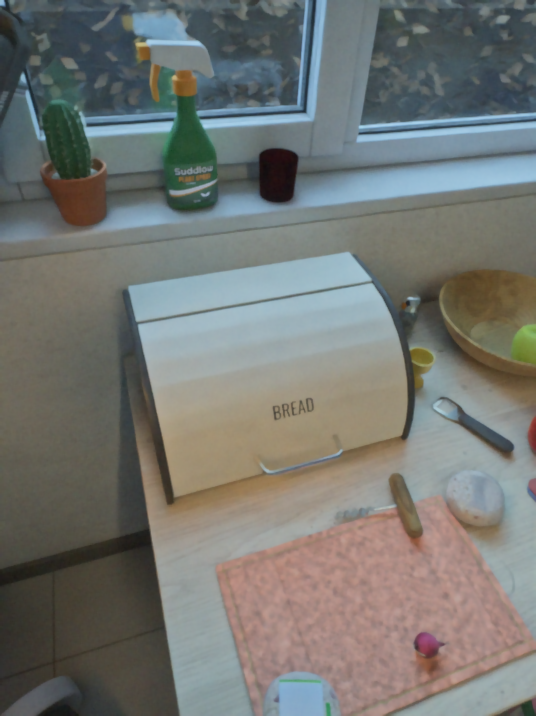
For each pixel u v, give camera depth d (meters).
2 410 0.886
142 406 0.787
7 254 0.692
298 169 0.872
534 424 0.734
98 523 1.242
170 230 0.745
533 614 0.584
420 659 0.541
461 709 0.513
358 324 0.700
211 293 0.708
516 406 0.822
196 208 0.769
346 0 0.692
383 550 0.628
